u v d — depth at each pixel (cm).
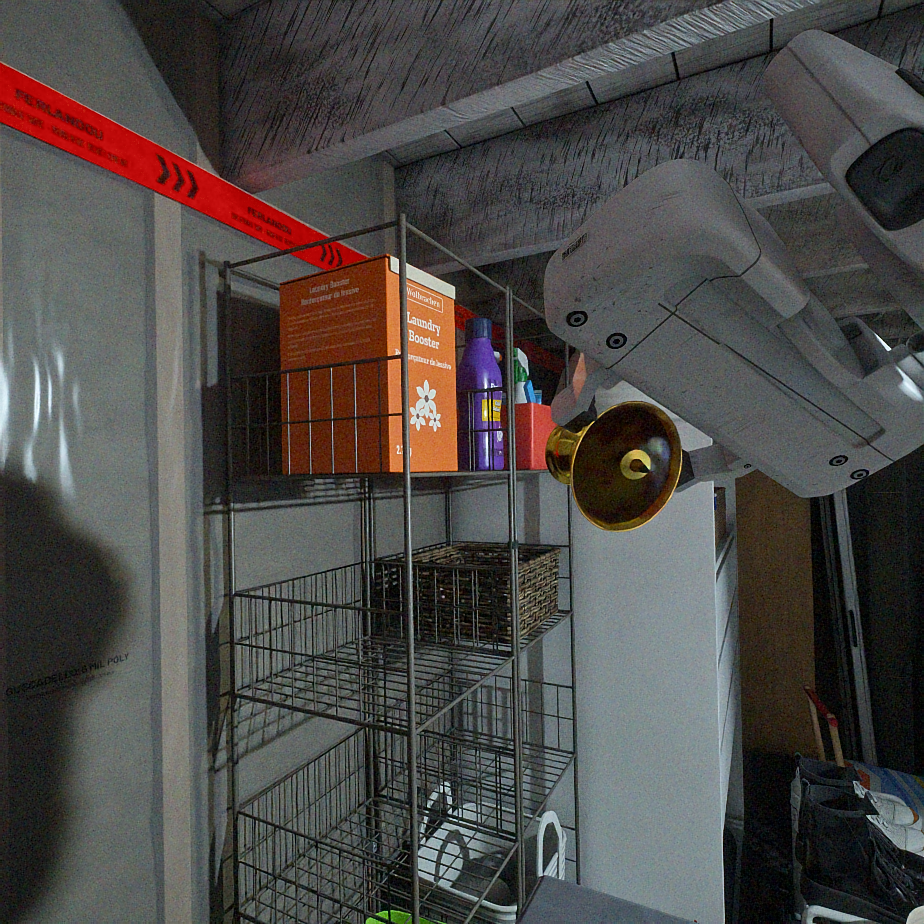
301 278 77.6
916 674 264.9
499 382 103.8
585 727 123.6
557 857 112.3
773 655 256.9
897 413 25.8
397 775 114.4
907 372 25.7
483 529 134.9
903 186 16.8
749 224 20.5
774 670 256.7
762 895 164.7
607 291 21.3
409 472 66.6
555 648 126.8
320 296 75.8
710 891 112.2
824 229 126.8
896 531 234.2
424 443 76.0
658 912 40.0
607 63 60.9
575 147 106.2
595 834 122.6
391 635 106.6
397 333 71.6
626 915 39.8
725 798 127.8
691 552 113.8
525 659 130.0
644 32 56.7
